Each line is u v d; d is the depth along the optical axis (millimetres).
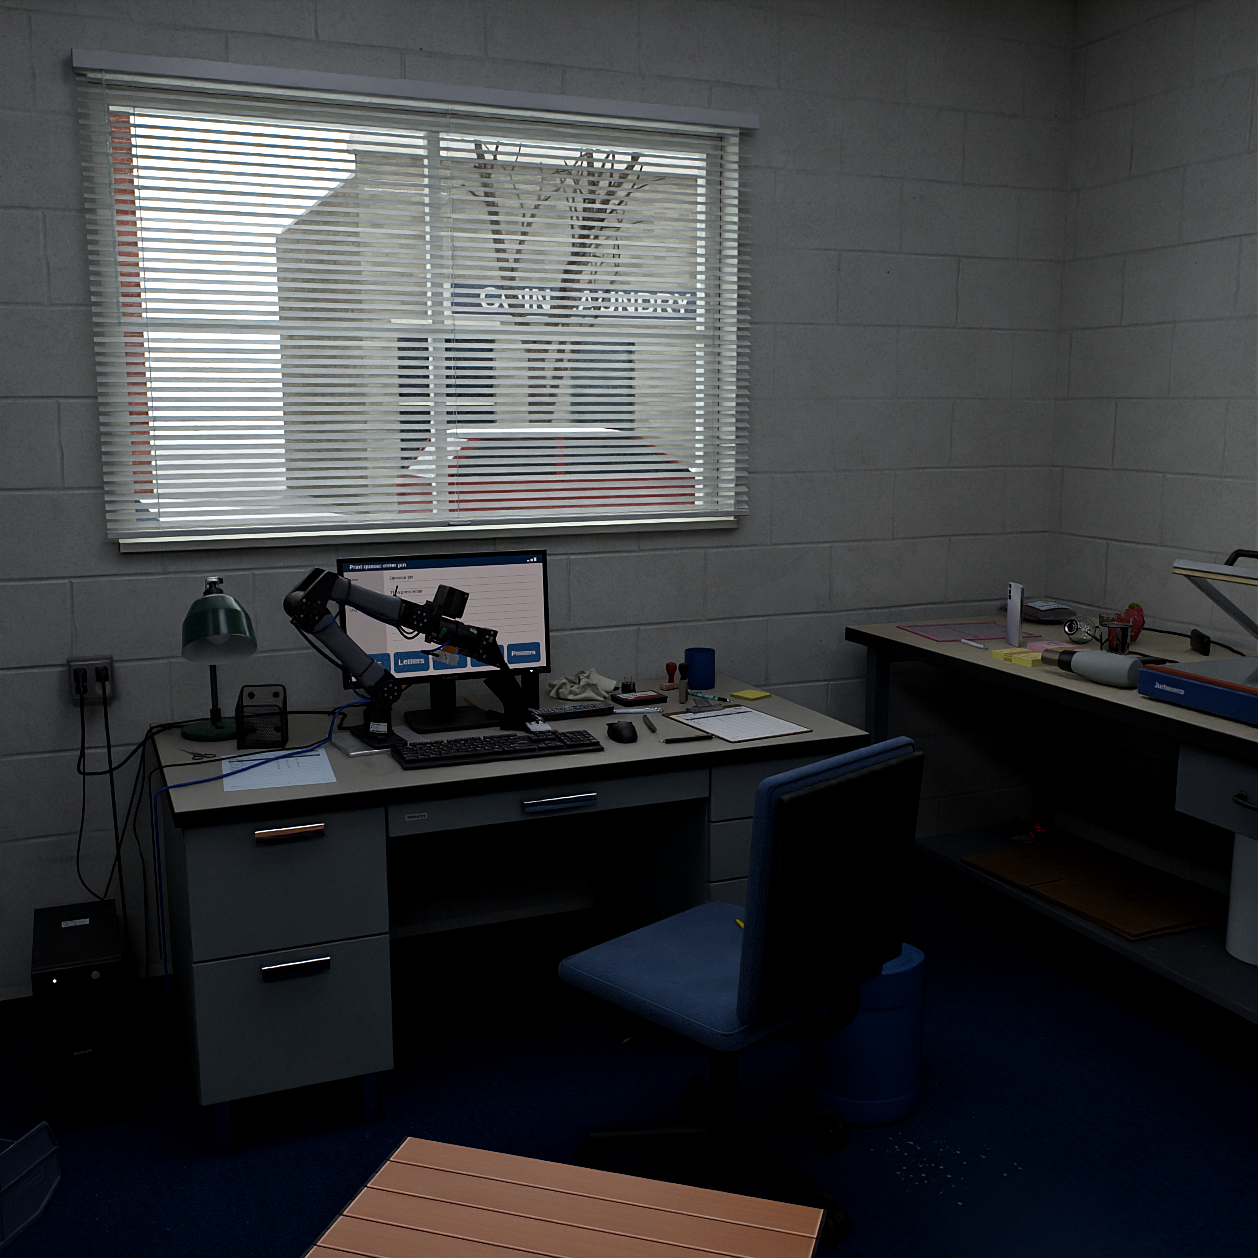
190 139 2953
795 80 3534
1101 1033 3158
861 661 3911
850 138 3625
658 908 3226
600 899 3594
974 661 3252
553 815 2771
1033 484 4055
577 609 3529
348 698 3324
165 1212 2460
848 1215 2449
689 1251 1647
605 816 3516
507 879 3574
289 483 3153
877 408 3795
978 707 4108
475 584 3112
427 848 3404
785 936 2147
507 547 3425
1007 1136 2713
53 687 3049
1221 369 3451
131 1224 2424
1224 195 3405
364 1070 2696
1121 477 3804
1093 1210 2463
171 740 2970
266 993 2590
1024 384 3983
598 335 3548
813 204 3613
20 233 2876
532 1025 3202
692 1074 2966
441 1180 1799
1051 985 3420
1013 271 3903
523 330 3309
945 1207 2473
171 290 2987
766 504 3703
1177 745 3678
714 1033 2202
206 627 2799
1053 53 3838
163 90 3036
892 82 3648
